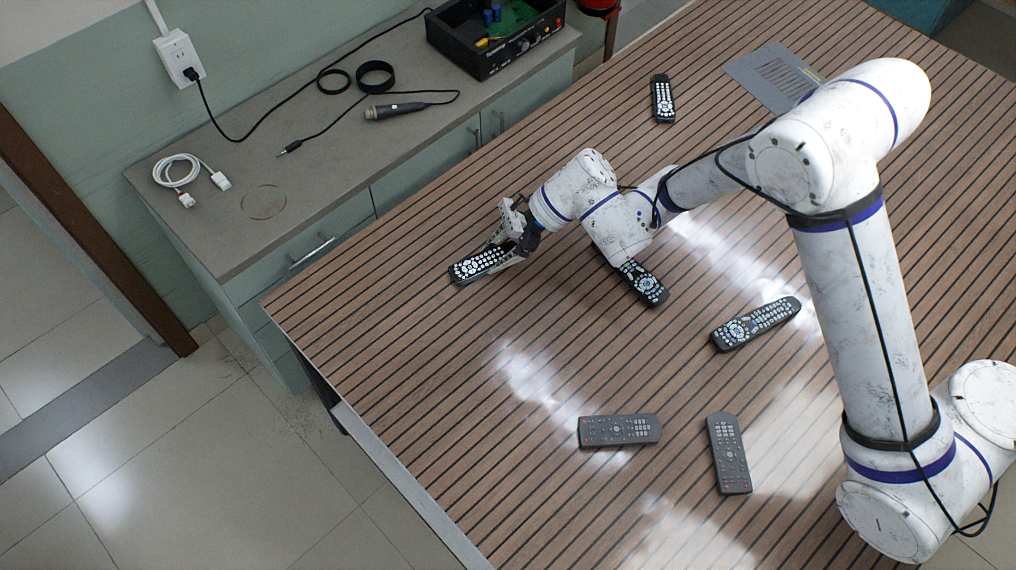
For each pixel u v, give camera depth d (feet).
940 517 3.464
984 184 5.761
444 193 5.656
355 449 7.187
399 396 4.741
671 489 4.432
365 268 5.274
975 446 3.615
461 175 5.755
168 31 5.227
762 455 4.552
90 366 7.641
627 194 4.759
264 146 5.816
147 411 7.379
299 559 6.627
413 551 6.675
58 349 7.743
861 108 2.830
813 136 2.743
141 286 6.602
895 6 10.232
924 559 3.514
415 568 6.596
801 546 4.259
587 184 4.583
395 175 6.008
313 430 7.288
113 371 7.613
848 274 3.025
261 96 6.118
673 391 4.779
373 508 6.880
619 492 4.419
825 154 2.729
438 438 4.590
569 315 5.080
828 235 2.966
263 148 5.804
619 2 9.472
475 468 4.489
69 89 5.015
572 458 4.530
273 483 6.998
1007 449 3.621
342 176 5.657
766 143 2.861
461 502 4.376
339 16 6.319
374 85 6.053
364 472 7.065
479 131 6.502
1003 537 6.796
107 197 5.789
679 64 6.474
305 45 6.252
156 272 6.678
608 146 5.937
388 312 5.078
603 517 4.337
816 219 2.889
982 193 5.711
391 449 4.549
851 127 2.790
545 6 6.589
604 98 6.234
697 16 6.832
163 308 6.987
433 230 5.463
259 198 5.531
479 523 4.311
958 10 10.637
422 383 4.792
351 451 7.176
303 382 7.085
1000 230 5.518
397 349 4.924
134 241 6.266
